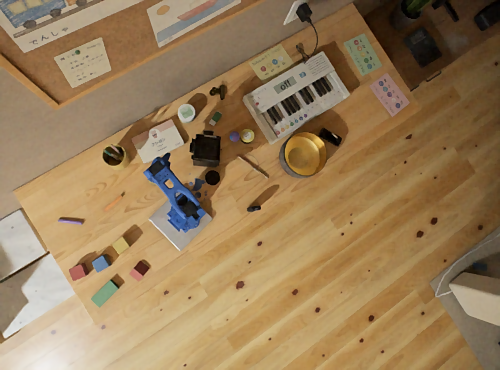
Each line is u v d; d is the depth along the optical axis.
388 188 2.052
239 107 1.225
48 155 0.999
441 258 2.048
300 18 1.070
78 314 1.719
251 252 1.886
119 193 1.128
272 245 1.907
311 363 1.860
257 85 1.245
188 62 0.980
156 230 1.131
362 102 1.299
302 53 1.267
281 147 1.187
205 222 1.142
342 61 1.307
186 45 0.877
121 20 0.611
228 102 1.221
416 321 1.977
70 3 0.506
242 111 1.224
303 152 1.237
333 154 1.256
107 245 1.103
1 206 1.156
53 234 1.083
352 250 1.972
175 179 0.903
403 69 1.652
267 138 1.209
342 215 1.989
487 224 2.122
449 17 1.728
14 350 1.659
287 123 1.198
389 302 1.967
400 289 1.986
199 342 1.789
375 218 2.017
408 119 2.129
